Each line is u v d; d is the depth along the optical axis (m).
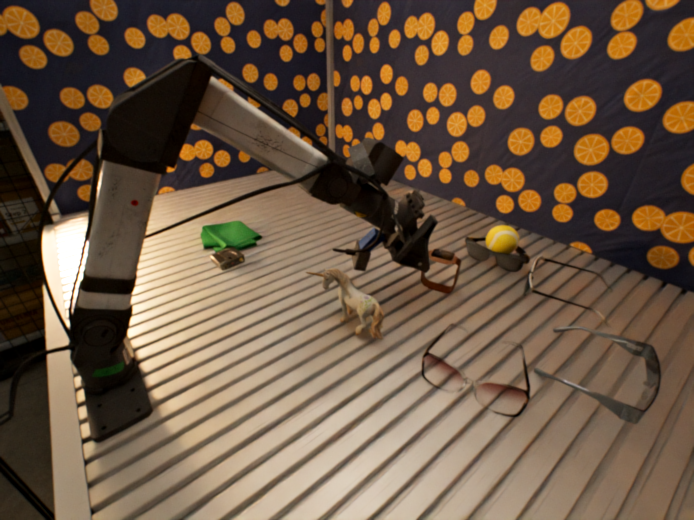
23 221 1.369
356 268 0.640
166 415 0.467
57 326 0.618
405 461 0.415
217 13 1.048
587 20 0.694
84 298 0.416
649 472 0.413
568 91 0.758
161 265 0.784
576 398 0.503
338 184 0.505
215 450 0.426
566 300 0.677
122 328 0.454
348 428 0.461
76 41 0.884
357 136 1.357
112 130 0.344
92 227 0.405
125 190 0.390
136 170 0.380
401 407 0.477
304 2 1.191
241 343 0.582
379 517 0.376
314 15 1.231
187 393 0.496
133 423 0.453
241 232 0.880
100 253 0.409
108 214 0.395
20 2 0.801
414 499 0.381
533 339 0.587
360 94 1.270
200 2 1.011
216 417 0.464
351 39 1.219
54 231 0.933
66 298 0.682
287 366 0.538
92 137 0.983
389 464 0.424
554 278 0.741
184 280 0.734
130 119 0.347
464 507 0.374
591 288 0.710
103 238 0.404
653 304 0.667
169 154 0.377
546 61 0.773
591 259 0.806
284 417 0.470
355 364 0.541
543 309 0.654
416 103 1.086
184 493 0.386
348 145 1.418
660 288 0.730
